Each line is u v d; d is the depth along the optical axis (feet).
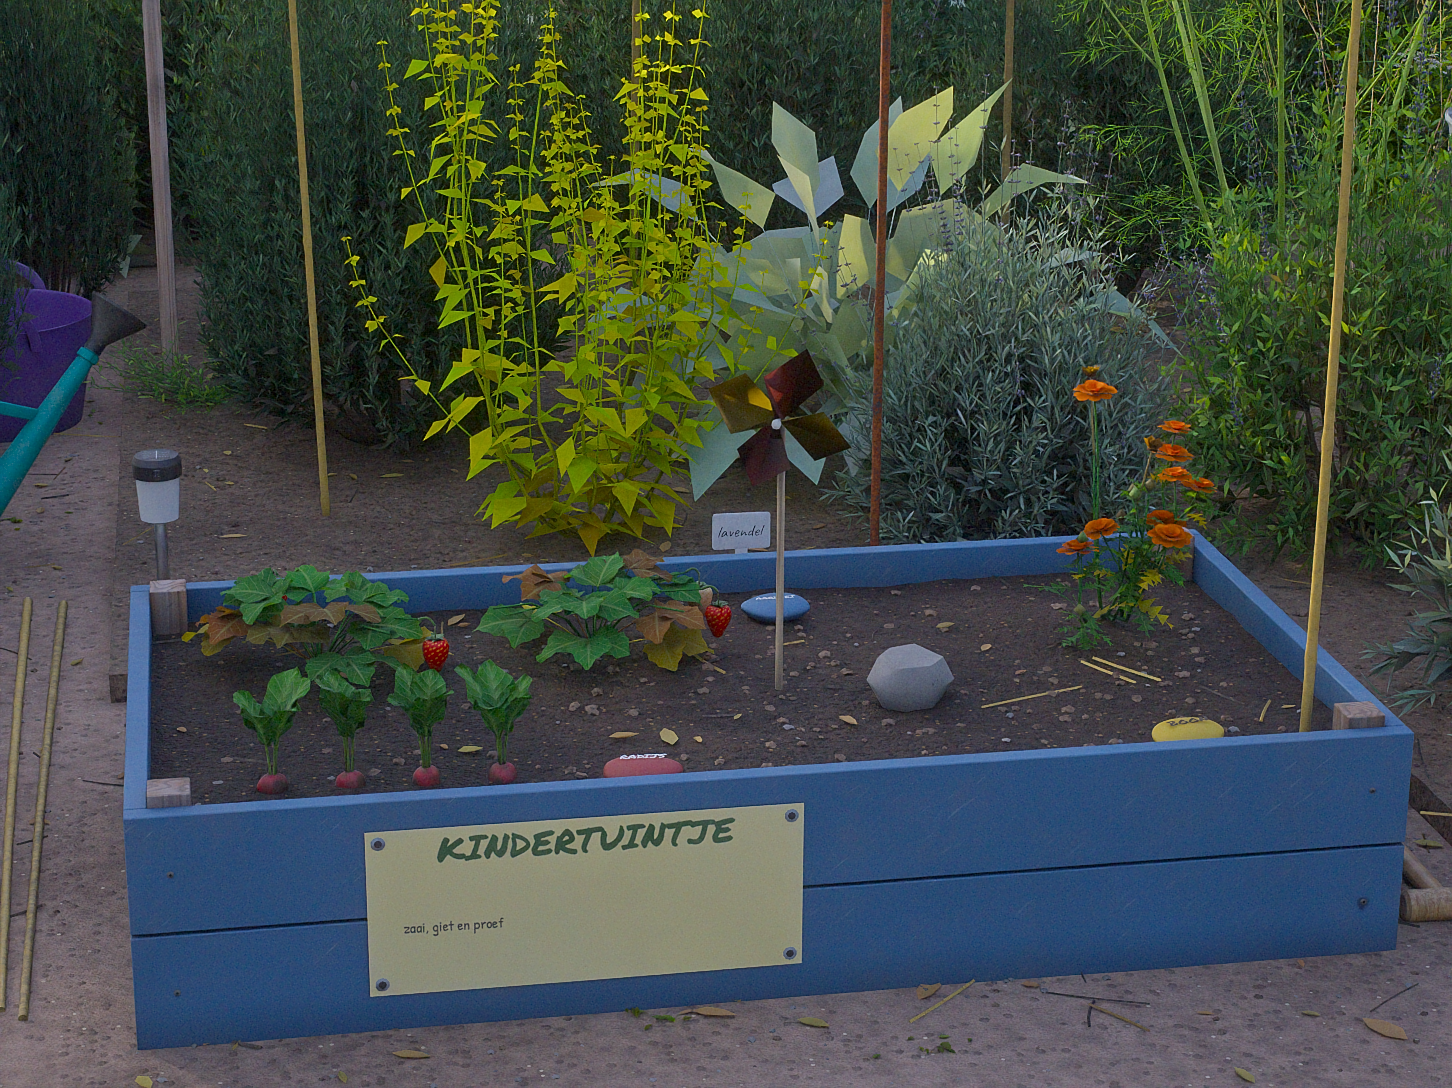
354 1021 9.157
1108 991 9.466
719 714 9.942
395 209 14.406
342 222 13.800
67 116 16.855
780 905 9.293
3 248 14.153
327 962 9.078
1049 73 17.632
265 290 14.495
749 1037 9.134
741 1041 9.126
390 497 14.000
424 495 14.053
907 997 9.411
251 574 12.923
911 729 9.870
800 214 16.181
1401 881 9.689
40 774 11.064
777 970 9.371
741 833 9.188
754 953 9.328
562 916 9.164
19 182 16.775
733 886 9.239
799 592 11.191
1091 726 9.933
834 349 13.828
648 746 9.696
